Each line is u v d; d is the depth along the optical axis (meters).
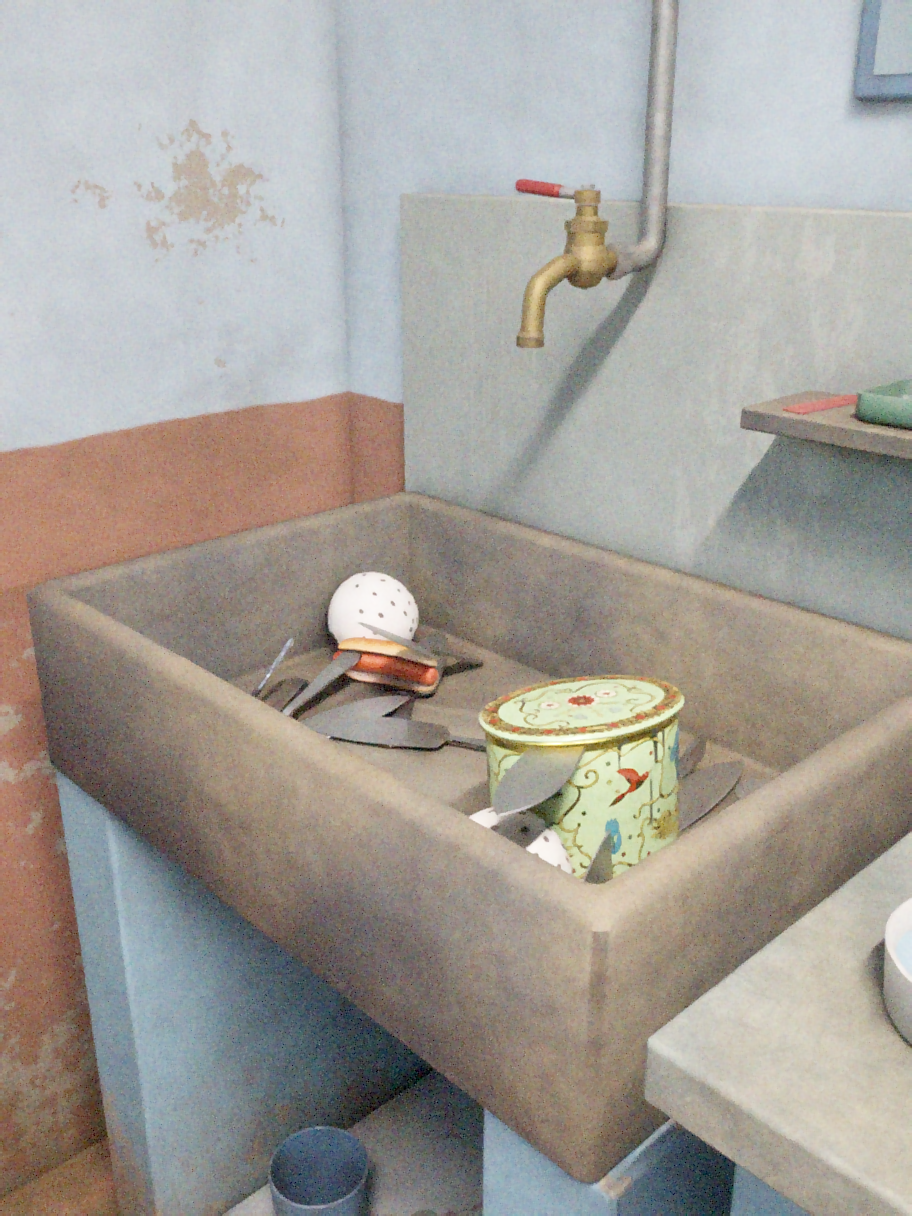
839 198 0.947
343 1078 1.439
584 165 1.124
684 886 0.660
